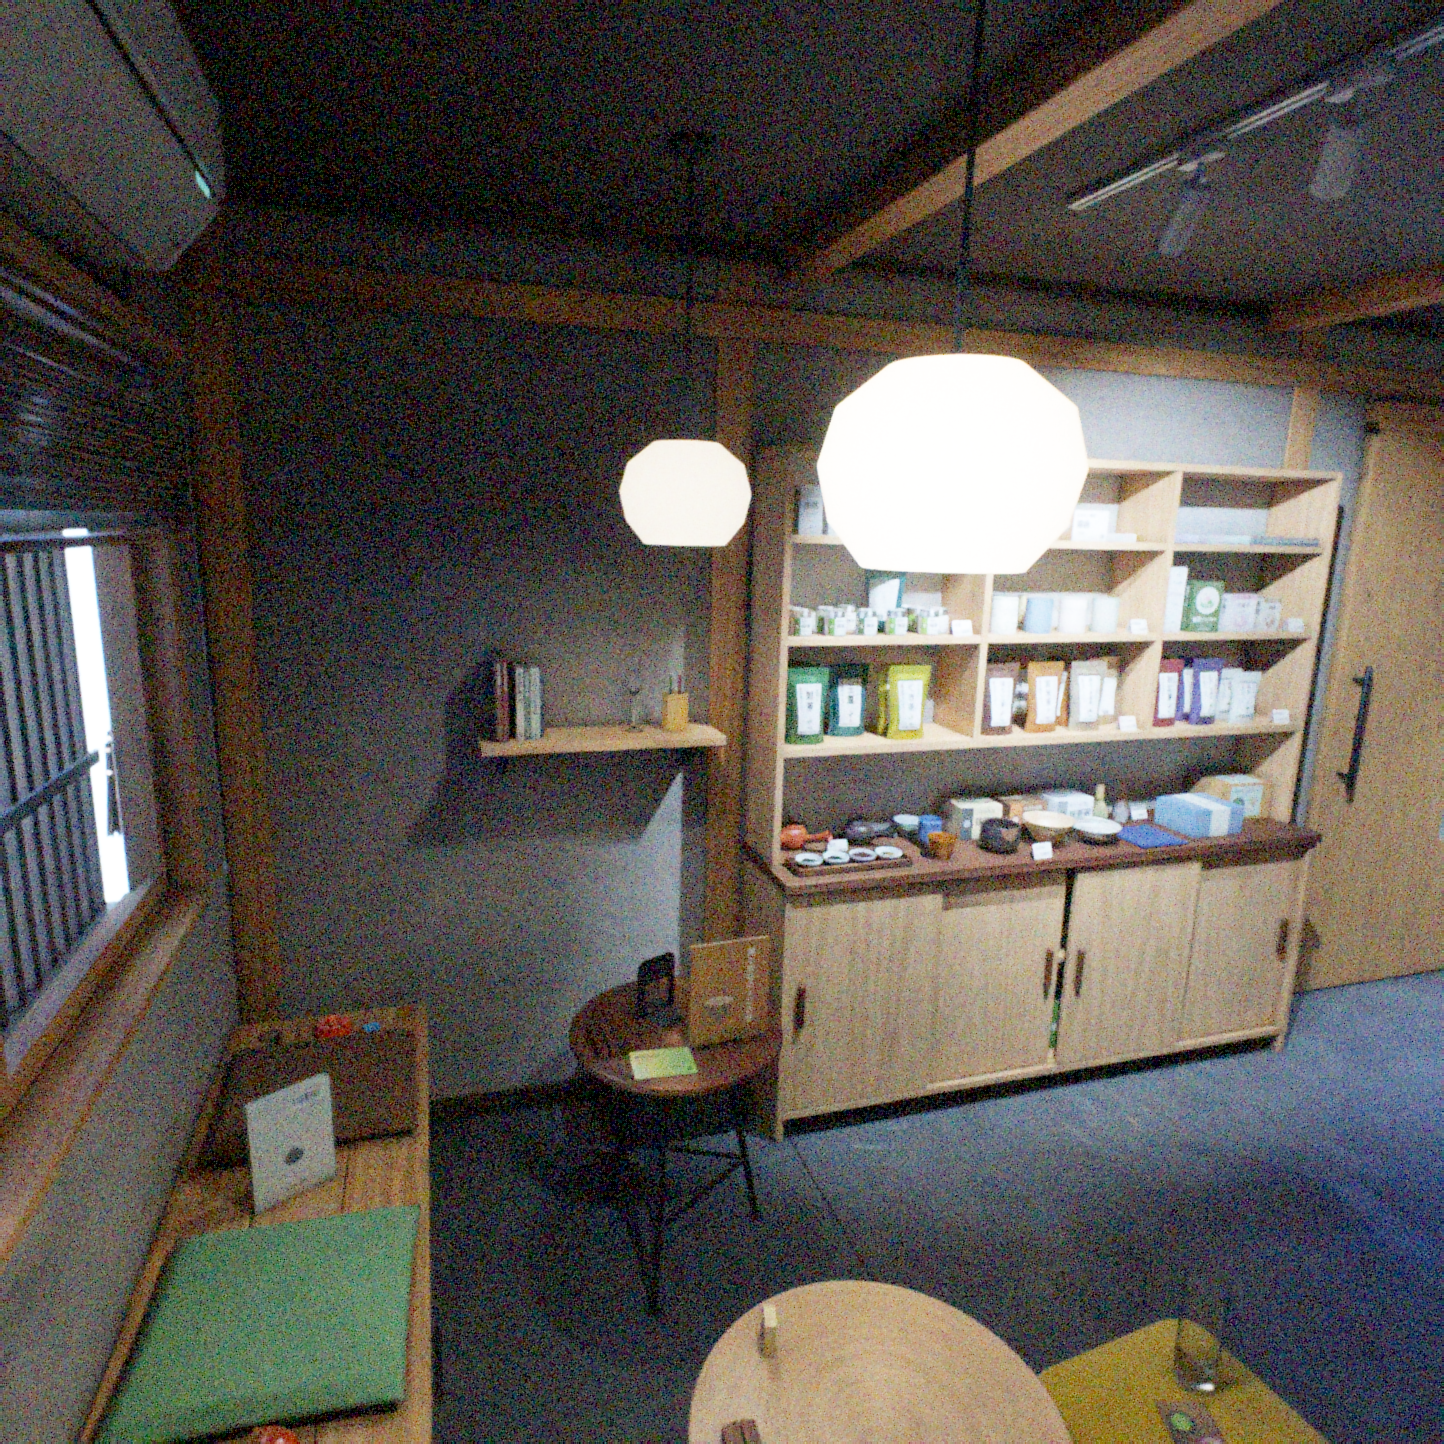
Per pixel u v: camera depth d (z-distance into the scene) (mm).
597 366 2344
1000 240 2293
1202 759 3167
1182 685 2923
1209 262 2433
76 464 1264
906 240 2311
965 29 1334
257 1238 1566
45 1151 1167
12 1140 1186
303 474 2198
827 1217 2295
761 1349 1284
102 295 1365
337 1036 2186
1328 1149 2598
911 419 827
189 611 2044
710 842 2692
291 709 2294
